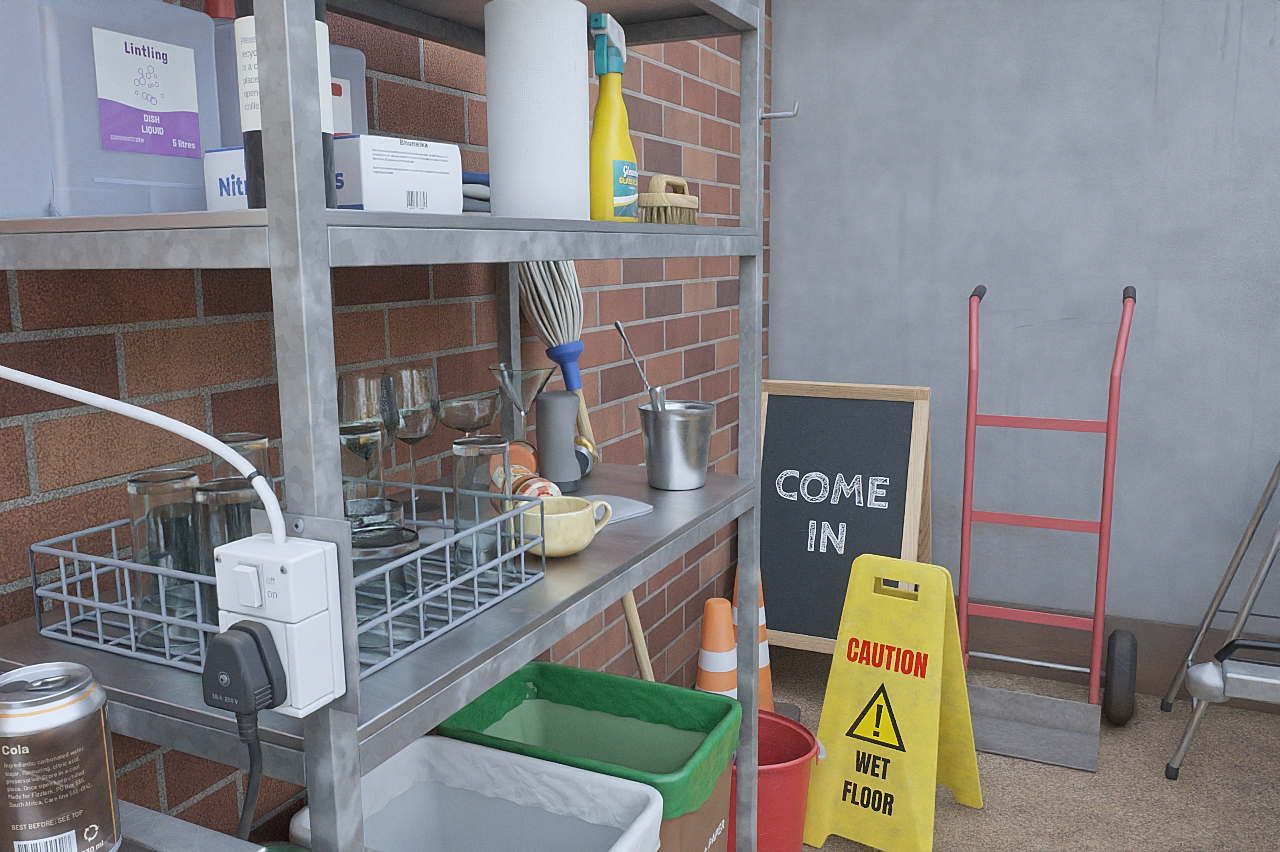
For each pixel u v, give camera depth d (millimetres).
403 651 890
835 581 2832
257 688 651
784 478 2928
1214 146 2636
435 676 849
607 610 2305
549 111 1068
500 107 1077
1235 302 2670
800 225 3138
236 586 679
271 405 1351
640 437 2408
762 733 2240
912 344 3048
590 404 2170
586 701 1733
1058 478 2928
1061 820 2271
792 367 3219
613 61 1227
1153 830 2225
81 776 547
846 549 2830
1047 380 2900
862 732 2151
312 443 695
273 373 1351
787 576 2890
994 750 2576
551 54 1060
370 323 1519
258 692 651
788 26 3060
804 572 2871
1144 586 2872
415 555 897
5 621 1038
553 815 1419
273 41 656
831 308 3136
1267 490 2568
